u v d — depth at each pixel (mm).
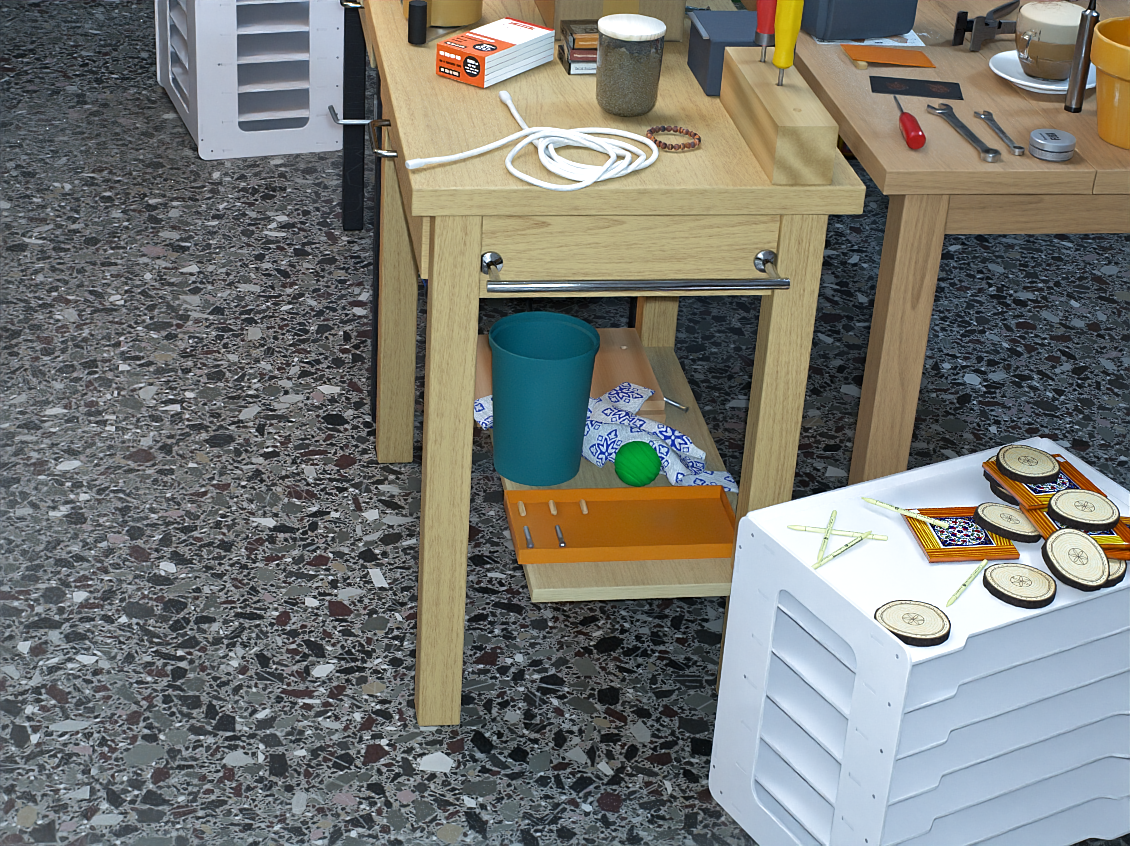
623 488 2823
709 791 2615
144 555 3014
